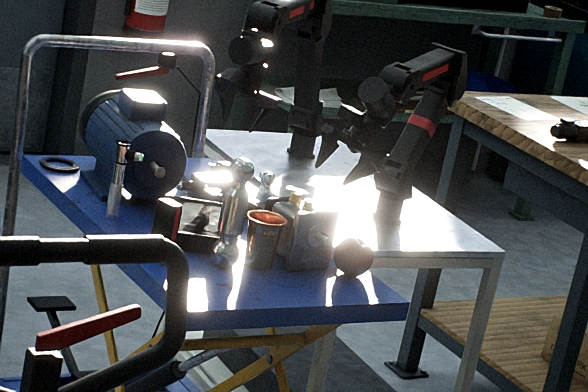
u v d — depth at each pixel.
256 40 3.426
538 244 6.131
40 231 5.173
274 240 3.050
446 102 3.540
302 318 2.934
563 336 4.058
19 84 3.471
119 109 3.326
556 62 6.214
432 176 6.750
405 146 3.486
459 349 4.433
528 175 4.276
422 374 4.658
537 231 6.293
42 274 4.825
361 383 3.734
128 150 3.125
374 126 3.292
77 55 5.726
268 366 3.374
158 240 1.786
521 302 4.806
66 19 5.771
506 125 4.194
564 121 4.138
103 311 3.208
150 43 3.609
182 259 1.809
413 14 5.714
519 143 4.148
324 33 3.683
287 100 5.773
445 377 4.692
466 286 5.499
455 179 4.474
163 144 3.225
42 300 3.917
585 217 4.084
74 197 3.250
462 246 3.463
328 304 2.962
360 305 2.997
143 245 1.773
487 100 4.432
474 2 6.034
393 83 3.316
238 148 3.840
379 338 4.880
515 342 4.475
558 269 5.885
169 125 6.035
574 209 4.120
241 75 3.428
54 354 1.771
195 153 3.754
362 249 3.100
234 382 3.498
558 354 4.074
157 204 2.987
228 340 3.142
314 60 3.722
